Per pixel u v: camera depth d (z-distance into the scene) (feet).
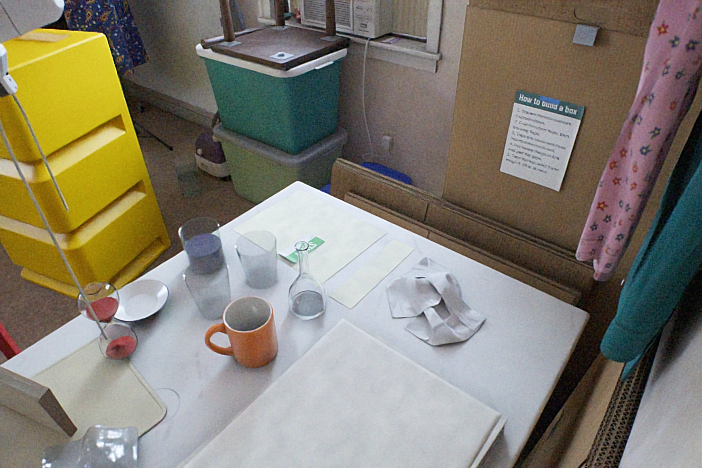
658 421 1.406
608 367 2.392
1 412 2.236
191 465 1.964
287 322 2.725
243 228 3.439
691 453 0.971
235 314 2.480
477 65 3.396
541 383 2.374
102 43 5.078
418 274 3.029
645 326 1.515
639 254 2.229
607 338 1.650
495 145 3.639
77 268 5.598
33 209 5.138
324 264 3.118
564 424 2.933
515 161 3.587
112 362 2.490
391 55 6.308
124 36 7.942
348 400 2.214
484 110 3.548
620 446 1.703
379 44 6.259
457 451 2.006
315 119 6.576
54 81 4.642
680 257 1.293
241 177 7.691
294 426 2.110
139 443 2.134
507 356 2.514
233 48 6.028
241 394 2.347
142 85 10.401
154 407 2.276
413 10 6.170
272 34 6.530
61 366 2.465
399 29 6.445
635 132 1.218
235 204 7.945
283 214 3.573
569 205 3.488
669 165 2.886
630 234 1.571
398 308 2.798
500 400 2.303
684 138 2.753
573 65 2.965
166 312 2.791
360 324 2.590
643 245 2.233
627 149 1.284
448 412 2.157
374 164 7.398
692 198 1.186
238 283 2.986
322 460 1.983
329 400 2.213
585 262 3.547
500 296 2.871
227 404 2.302
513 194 3.754
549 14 2.899
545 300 2.838
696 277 1.940
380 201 4.543
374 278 3.008
